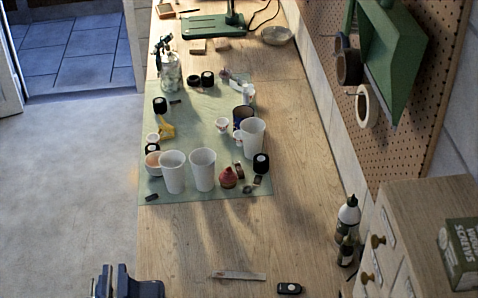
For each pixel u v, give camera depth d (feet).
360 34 3.738
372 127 4.442
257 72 7.614
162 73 7.080
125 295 4.418
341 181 6.007
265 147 6.413
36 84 12.772
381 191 2.741
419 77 3.328
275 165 6.178
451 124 3.084
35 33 14.788
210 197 5.817
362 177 5.142
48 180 10.226
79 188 10.053
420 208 2.606
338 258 5.044
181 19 8.666
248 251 5.265
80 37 14.449
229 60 7.866
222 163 6.214
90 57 13.614
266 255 5.223
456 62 2.899
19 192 9.983
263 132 6.028
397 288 2.550
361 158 4.848
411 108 3.520
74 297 8.207
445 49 2.894
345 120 5.318
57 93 12.423
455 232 2.265
